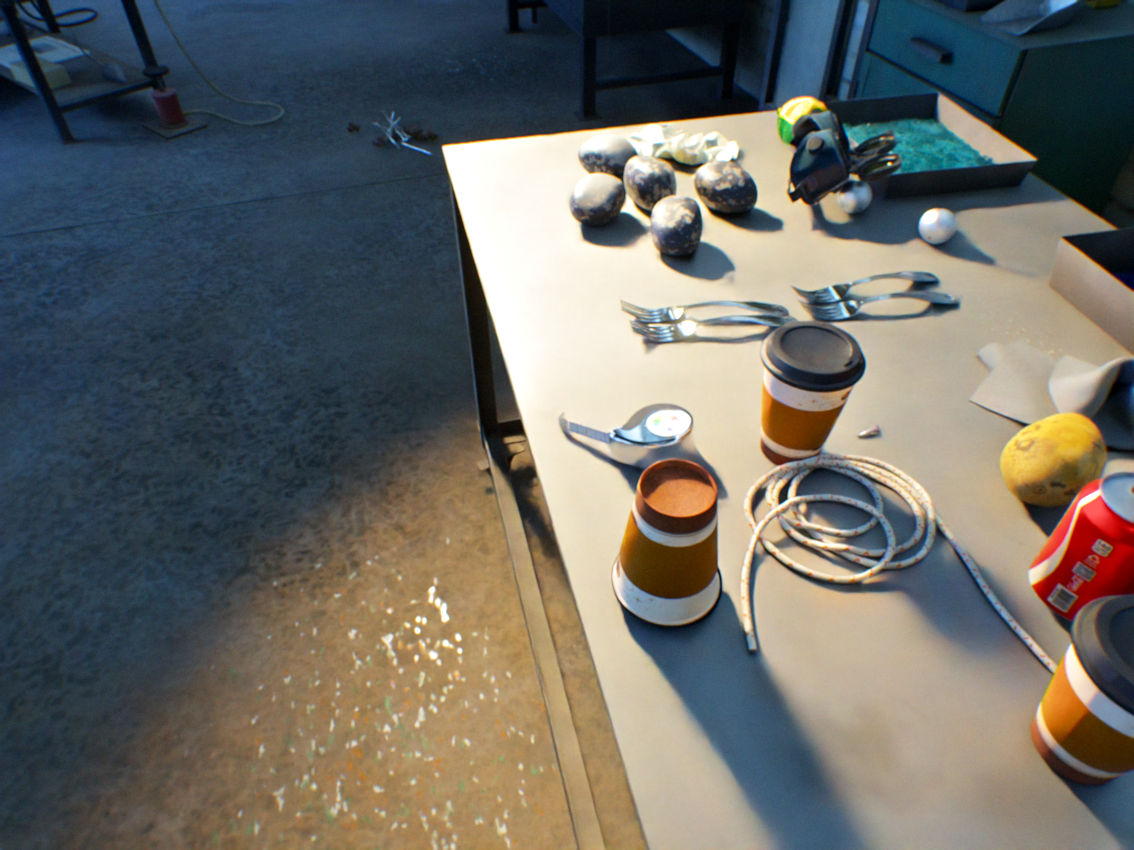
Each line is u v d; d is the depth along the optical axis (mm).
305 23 4016
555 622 1380
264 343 1994
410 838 1119
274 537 1527
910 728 513
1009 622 566
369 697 1279
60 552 1504
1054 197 1058
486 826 1130
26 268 2272
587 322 853
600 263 943
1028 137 1605
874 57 1841
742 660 550
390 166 2757
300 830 1128
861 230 996
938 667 545
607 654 554
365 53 3659
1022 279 909
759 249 964
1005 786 485
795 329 644
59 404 1825
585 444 712
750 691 533
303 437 1736
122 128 3027
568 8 2927
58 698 1282
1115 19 1578
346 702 1272
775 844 461
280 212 2512
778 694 531
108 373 1909
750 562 607
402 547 1506
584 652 1336
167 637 1364
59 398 1841
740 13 2961
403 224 2447
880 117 1241
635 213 1034
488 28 3928
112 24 4031
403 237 2387
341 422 1771
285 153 2844
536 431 725
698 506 511
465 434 1739
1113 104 1616
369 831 1126
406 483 1630
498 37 3820
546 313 866
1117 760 448
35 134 2991
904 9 1722
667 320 849
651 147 1151
